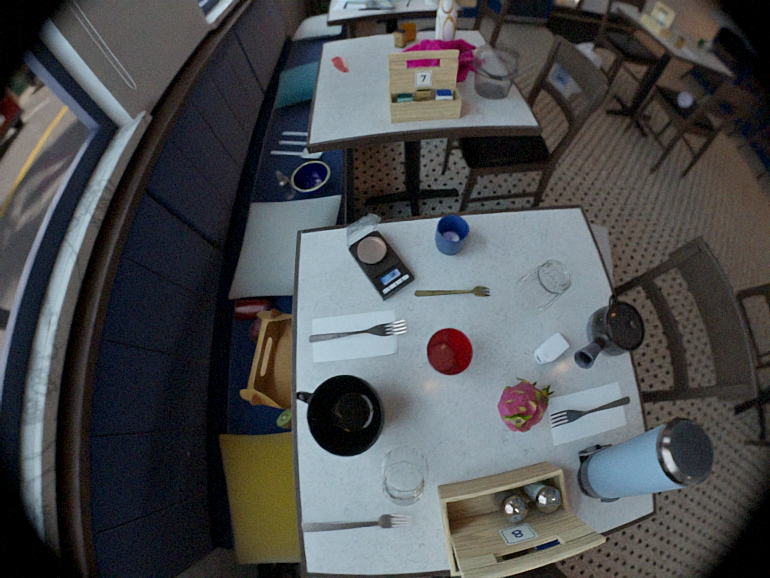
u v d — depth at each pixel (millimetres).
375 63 858
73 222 430
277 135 1148
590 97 779
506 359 477
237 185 1024
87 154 464
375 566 360
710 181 1483
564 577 482
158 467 492
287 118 1191
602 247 1027
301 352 507
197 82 709
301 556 370
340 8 1130
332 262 572
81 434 319
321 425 413
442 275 545
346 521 393
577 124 850
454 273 545
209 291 815
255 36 1129
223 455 631
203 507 591
